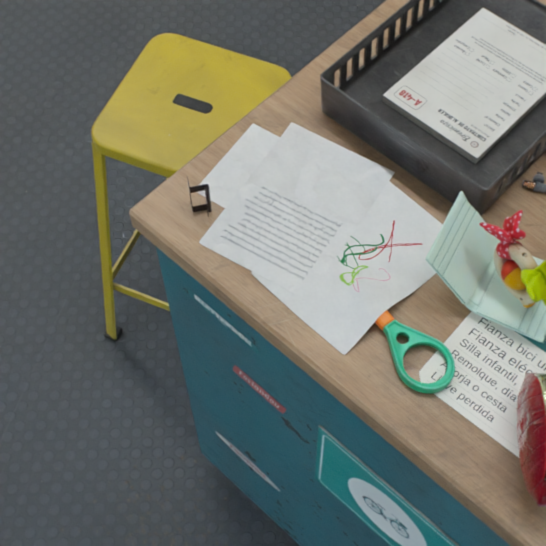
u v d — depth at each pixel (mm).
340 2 2589
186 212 1115
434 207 1113
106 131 1530
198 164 1152
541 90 1183
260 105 1199
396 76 1215
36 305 2112
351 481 1239
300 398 1178
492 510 925
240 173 1143
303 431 1260
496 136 1146
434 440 964
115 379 2015
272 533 1839
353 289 1038
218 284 1065
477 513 946
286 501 1592
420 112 1168
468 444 961
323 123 1182
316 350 1019
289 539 1832
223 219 1109
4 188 2282
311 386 1118
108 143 1517
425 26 1260
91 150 2337
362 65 1207
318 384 1096
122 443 1940
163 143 1515
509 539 930
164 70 1596
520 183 1129
